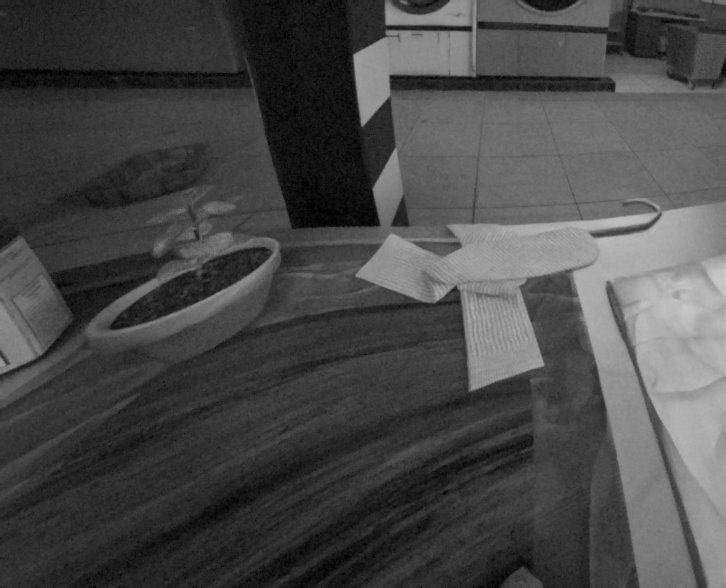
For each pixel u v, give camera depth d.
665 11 6.842
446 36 3.489
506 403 0.267
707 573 0.208
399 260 0.406
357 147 0.698
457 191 1.916
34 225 1.426
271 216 1.455
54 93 2.650
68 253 1.294
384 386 0.270
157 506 0.230
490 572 0.202
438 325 0.330
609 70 5.162
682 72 4.654
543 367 0.302
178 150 1.791
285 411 0.258
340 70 0.639
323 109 0.652
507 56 3.757
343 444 0.241
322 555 0.208
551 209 1.870
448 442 0.242
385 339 0.306
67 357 0.305
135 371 0.291
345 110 0.666
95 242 1.331
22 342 0.300
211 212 0.281
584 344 0.332
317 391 0.267
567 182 2.159
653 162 2.517
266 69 0.538
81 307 0.343
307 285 0.352
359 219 0.750
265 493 0.227
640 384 0.293
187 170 1.580
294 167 0.618
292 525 0.217
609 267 0.457
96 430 0.264
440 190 1.898
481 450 0.239
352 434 0.245
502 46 3.708
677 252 0.494
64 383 0.290
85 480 0.244
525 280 0.412
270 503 0.224
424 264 0.408
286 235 0.420
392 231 0.464
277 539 0.214
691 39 4.363
